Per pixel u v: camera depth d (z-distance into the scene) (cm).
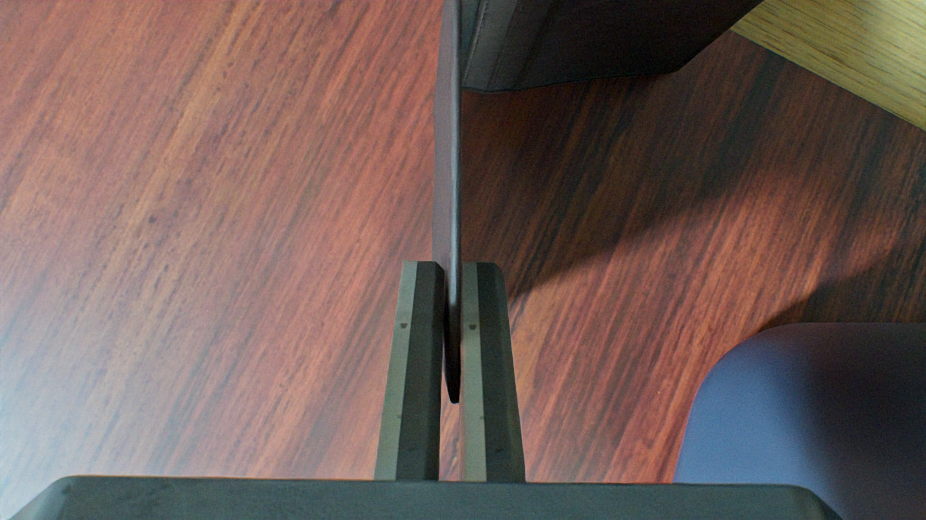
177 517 6.6
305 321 24.6
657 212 26.2
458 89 11.2
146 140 24.4
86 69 24.4
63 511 6.6
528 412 25.2
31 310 23.7
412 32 25.6
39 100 24.1
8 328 23.6
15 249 23.8
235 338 24.3
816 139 27.0
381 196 25.2
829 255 26.8
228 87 24.8
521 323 25.4
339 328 24.7
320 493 6.9
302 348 24.5
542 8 18.0
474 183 25.5
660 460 25.6
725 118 26.7
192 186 24.5
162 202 24.4
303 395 24.4
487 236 25.5
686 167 26.4
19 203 23.9
